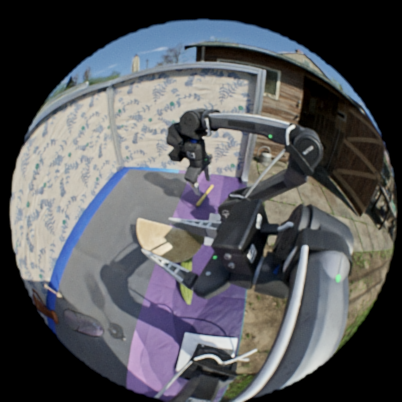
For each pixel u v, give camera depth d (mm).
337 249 72
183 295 377
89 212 599
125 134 709
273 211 1660
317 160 214
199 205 641
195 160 432
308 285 67
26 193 206
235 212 162
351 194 1821
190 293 381
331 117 2121
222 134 658
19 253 125
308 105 3084
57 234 421
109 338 261
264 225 153
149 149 769
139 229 273
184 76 465
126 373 167
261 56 1183
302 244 86
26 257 183
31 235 246
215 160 765
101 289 376
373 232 1407
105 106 536
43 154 265
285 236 142
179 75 461
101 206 628
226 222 156
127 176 793
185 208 640
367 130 860
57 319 200
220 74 441
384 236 1274
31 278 178
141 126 671
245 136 643
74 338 187
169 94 538
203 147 400
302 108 3260
